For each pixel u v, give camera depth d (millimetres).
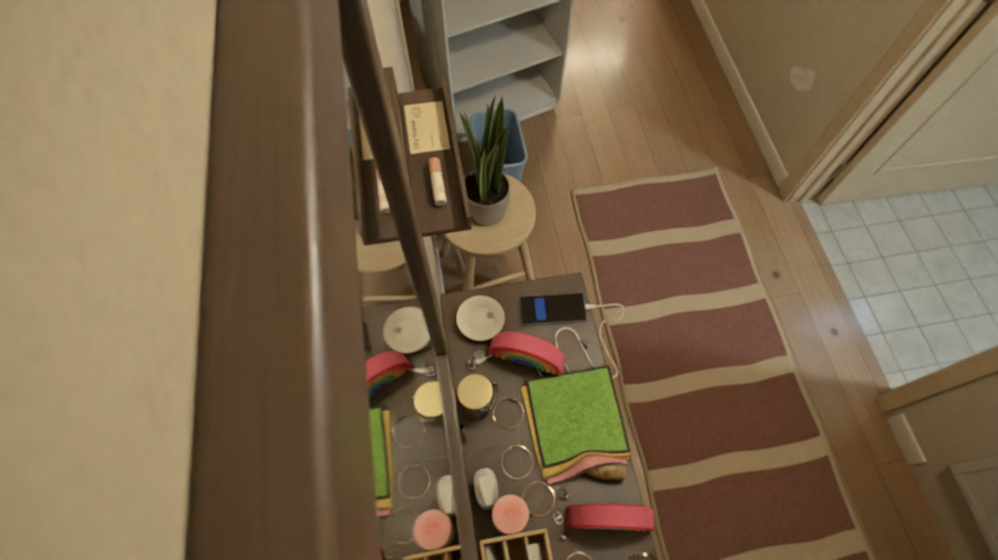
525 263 2008
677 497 1896
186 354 106
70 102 83
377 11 867
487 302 1313
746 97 2596
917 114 1925
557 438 1191
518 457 1180
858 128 2016
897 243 2349
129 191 96
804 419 2017
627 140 2561
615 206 2397
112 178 91
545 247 2312
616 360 2100
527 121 2599
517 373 1258
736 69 2651
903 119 1939
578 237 2336
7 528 61
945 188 2445
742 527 1862
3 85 71
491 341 1290
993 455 1590
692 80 2727
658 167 2498
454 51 2350
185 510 97
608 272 2259
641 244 2321
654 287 2237
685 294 2226
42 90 78
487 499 989
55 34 82
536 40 2386
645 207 2399
